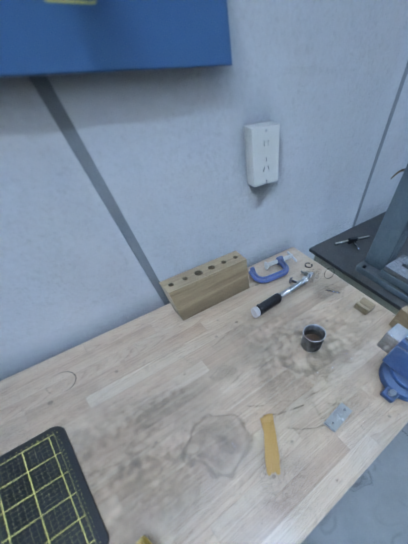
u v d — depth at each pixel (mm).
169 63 284
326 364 476
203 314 537
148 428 391
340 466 372
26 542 303
